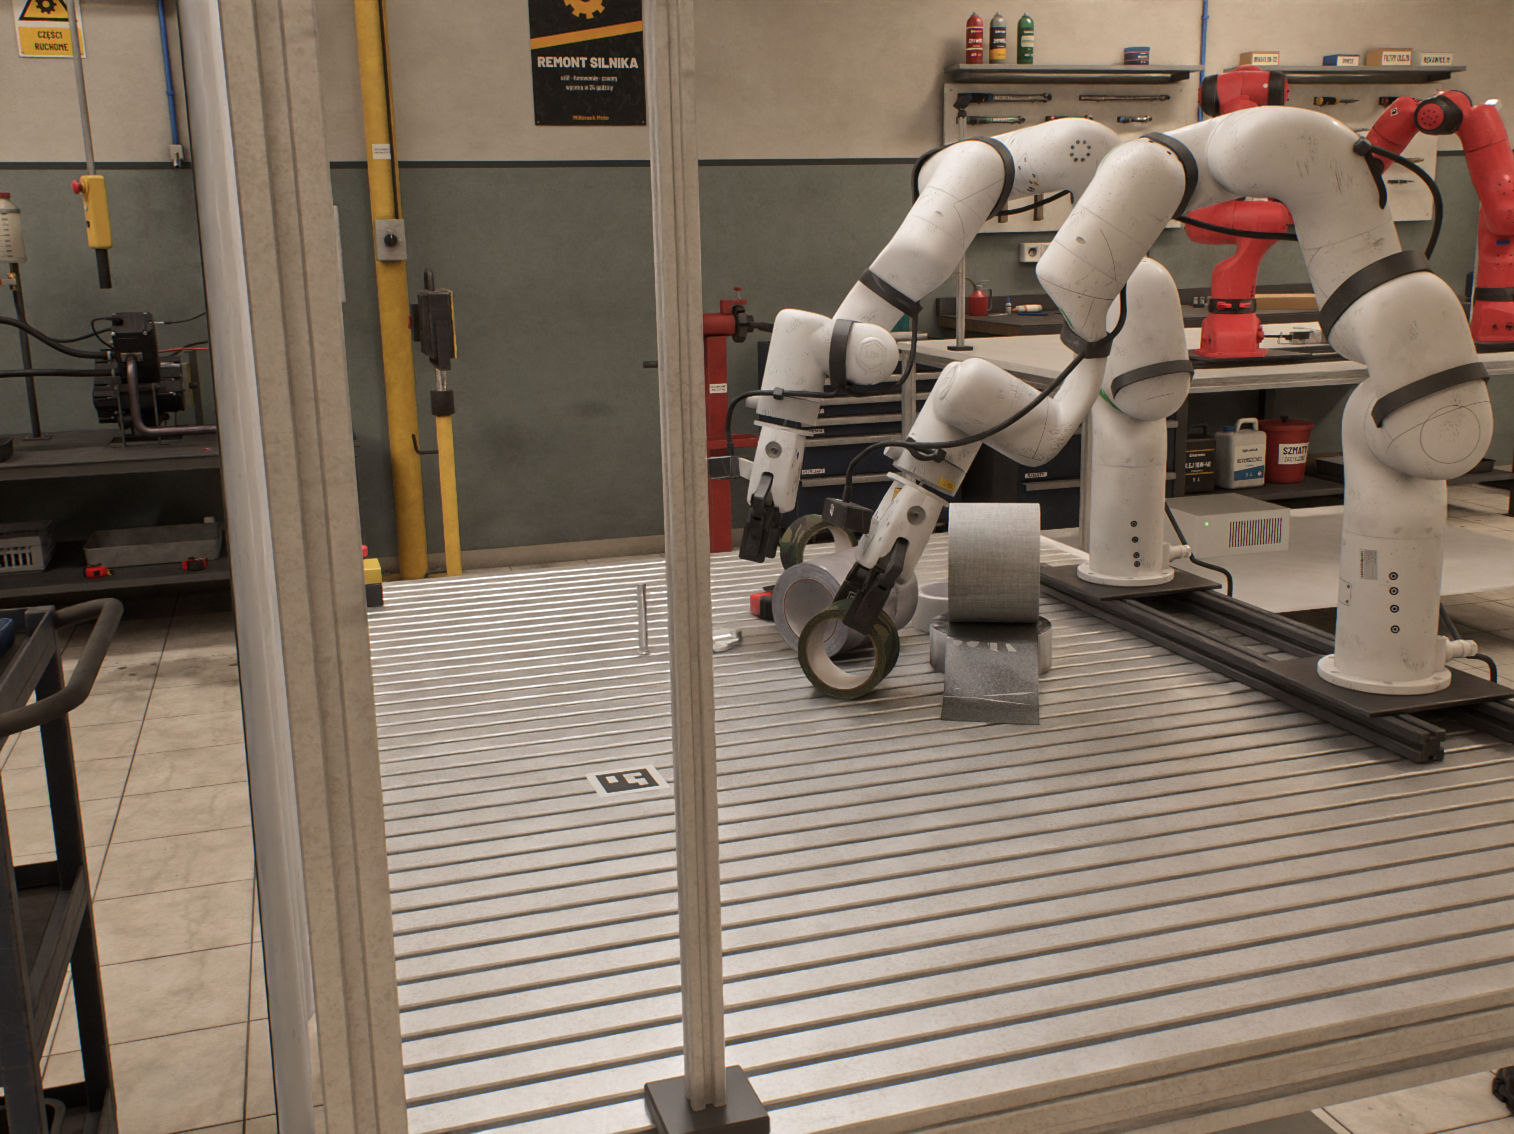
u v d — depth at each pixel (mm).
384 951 759
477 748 1518
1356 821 1292
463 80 5498
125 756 3838
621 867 1228
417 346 5637
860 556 1652
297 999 811
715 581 2216
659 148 752
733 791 1387
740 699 1656
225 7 652
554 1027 985
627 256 5805
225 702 4258
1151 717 1576
